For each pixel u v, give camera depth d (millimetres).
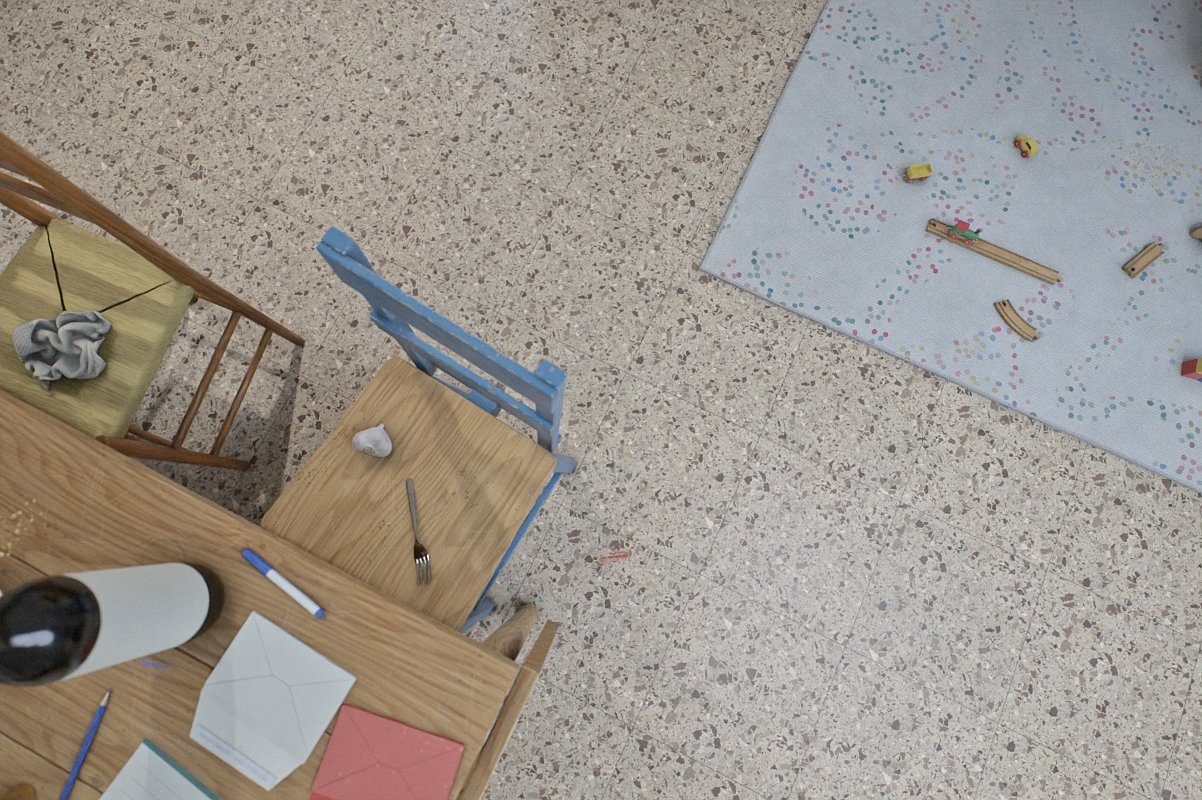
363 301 1630
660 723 1409
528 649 1443
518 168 1715
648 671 1433
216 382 1583
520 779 1384
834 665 1435
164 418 1563
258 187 1703
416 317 705
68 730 722
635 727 1407
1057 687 1424
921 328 1607
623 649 1443
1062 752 1395
